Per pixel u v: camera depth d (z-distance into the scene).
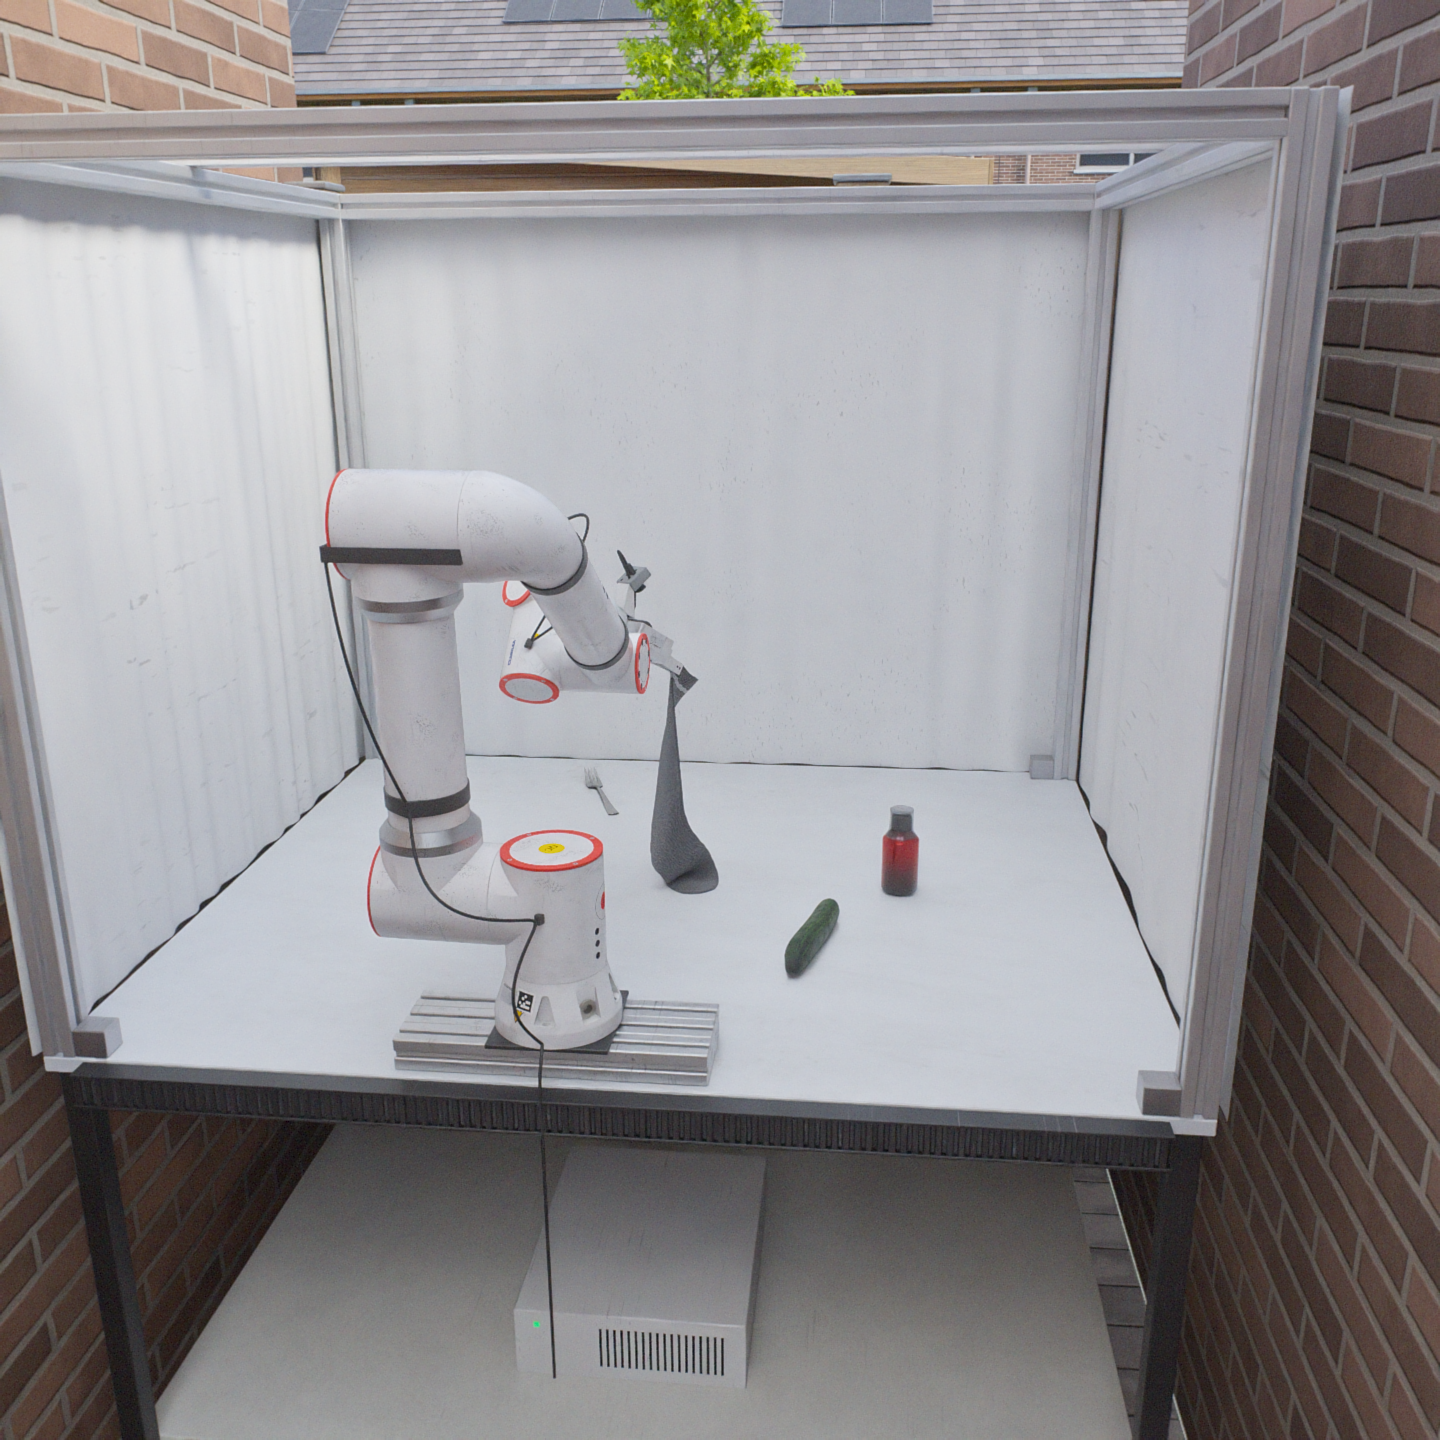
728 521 2.483
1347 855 1.493
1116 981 1.781
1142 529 1.995
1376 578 1.429
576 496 2.499
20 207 1.542
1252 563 1.301
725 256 2.349
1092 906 1.998
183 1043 1.647
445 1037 1.578
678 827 2.039
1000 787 2.481
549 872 1.494
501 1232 2.228
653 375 2.425
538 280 2.397
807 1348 1.979
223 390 2.043
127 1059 1.613
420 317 2.434
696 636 2.558
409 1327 2.024
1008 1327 2.017
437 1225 2.246
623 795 2.453
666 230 2.349
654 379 2.427
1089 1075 1.568
